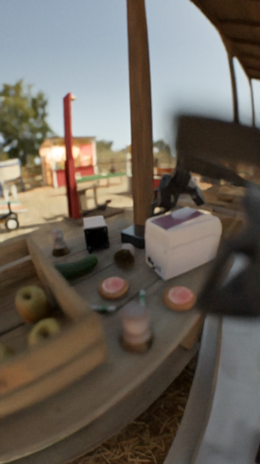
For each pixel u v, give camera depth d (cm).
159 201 44.0
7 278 37.6
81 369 19.2
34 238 235.1
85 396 17.3
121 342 26.6
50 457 17.5
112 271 47.9
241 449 10.0
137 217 109.2
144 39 62.2
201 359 65.7
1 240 230.3
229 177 39.7
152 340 26.9
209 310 11.7
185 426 35.7
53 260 53.3
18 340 24.0
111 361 23.6
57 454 19.6
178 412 49.6
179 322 30.8
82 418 13.9
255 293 7.9
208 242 45.2
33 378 13.4
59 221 301.6
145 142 88.8
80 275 45.0
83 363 19.2
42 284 40.2
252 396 21.8
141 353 25.0
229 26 123.7
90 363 20.3
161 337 27.9
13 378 11.4
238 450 10.1
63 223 290.6
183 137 5.4
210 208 106.9
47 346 14.3
